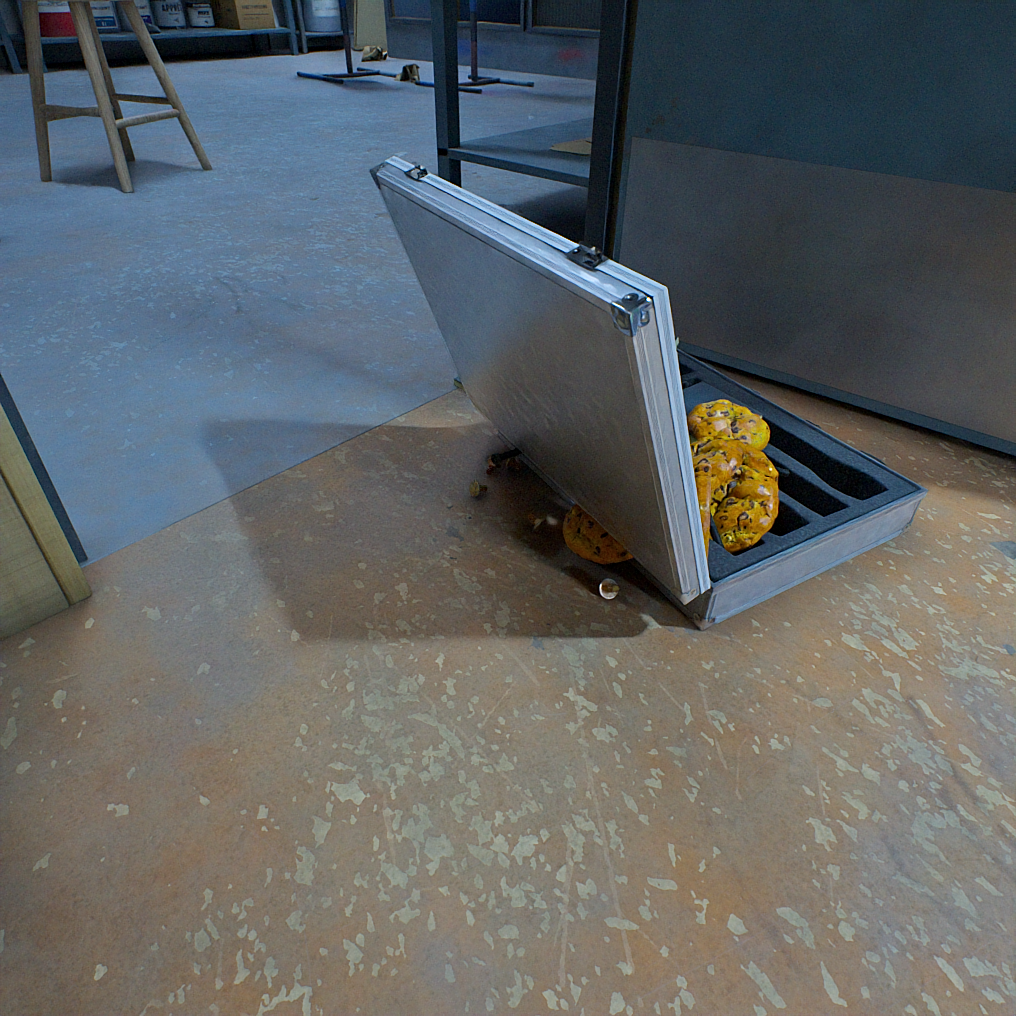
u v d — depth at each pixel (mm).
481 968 424
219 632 637
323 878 465
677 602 665
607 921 446
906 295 857
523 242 481
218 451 877
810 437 811
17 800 507
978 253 791
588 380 494
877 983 420
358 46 5380
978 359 839
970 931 443
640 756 540
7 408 602
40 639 629
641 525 577
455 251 582
